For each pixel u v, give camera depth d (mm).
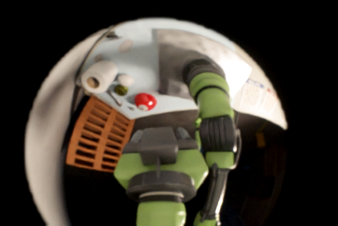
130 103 505
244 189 3677
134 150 96
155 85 334
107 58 147
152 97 410
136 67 229
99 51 87
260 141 985
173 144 62
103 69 164
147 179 56
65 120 579
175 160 70
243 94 170
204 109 148
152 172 60
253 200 2298
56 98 116
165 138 68
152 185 53
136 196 70
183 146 93
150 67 229
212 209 118
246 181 3751
